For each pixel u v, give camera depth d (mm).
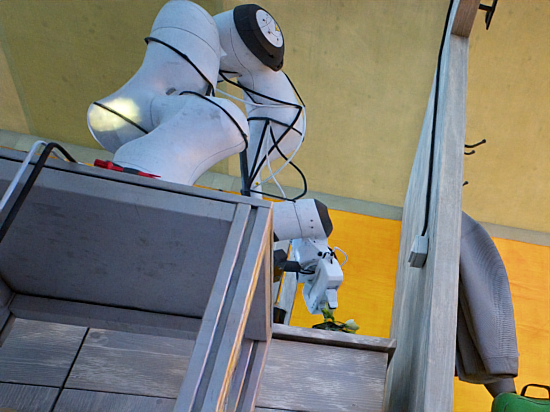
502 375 1467
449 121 1470
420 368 1165
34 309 978
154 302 999
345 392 1177
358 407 1167
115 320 1002
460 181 1374
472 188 2185
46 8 1738
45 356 1074
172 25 1047
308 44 1812
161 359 1121
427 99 1933
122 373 1090
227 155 1037
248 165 1268
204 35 1072
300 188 2159
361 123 1989
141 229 815
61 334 1101
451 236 1282
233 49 1159
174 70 1030
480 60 1855
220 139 998
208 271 905
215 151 1008
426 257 1359
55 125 1968
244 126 1020
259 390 1136
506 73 1886
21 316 993
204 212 736
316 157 2072
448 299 1194
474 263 1611
